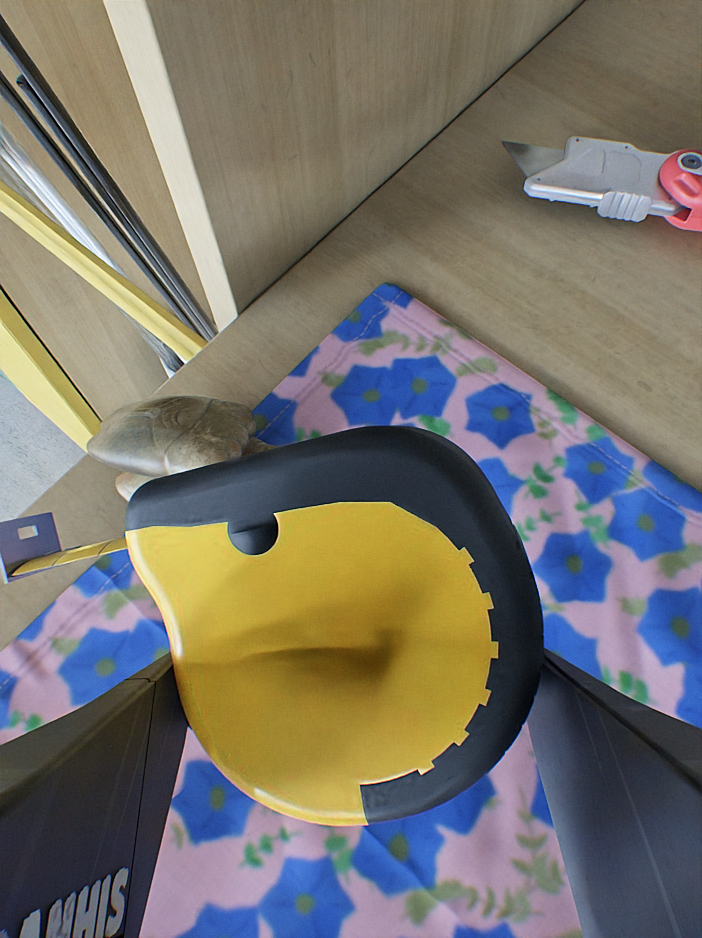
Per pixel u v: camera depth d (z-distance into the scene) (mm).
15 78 520
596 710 105
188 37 176
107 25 549
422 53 257
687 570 222
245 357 260
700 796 76
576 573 223
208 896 192
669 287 265
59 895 87
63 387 763
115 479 243
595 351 255
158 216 714
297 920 190
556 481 235
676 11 323
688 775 81
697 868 78
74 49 541
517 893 190
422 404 249
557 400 247
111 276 309
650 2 326
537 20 307
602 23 322
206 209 220
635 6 325
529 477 236
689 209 269
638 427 243
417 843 195
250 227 242
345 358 257
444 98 287
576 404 248
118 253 703
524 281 268
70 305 696
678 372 251
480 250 275
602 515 230
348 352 258
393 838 196
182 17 172
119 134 619
